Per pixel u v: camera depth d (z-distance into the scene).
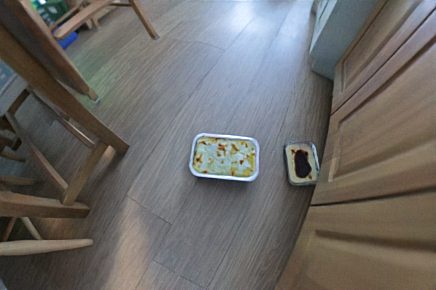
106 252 0.429
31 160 0.544
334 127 0.443
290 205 0.507
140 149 0.582
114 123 0.625
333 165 0.374
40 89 0.219
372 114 0.278
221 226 0.483
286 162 0.529
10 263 0.349
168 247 0.451
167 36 0.857
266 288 0.398
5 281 0.312
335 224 0.256
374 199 0.199
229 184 0.538
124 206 0.498
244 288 0.400
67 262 0.396
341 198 0.278
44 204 0.300
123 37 0.873
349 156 0.314
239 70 0.741
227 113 0.645
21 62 0.168
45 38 0.175
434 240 0.082
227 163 0.523
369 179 0.224
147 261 0.429
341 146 0.365
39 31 0.161
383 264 0.123
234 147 0.541
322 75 0.751
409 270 0.090
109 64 0.771
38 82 0.210
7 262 0.348
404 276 0.092
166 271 0.419
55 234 0.432
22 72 0.176
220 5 1.029
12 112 0.534
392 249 0.126
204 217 0.494
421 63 0.162
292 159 0.544
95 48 0.843
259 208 0.506
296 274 0.276
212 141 0.552
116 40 0.864
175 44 0.823
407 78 0.192
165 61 0.766
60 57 0.216
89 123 0.370
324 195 0.346
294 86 0.712
